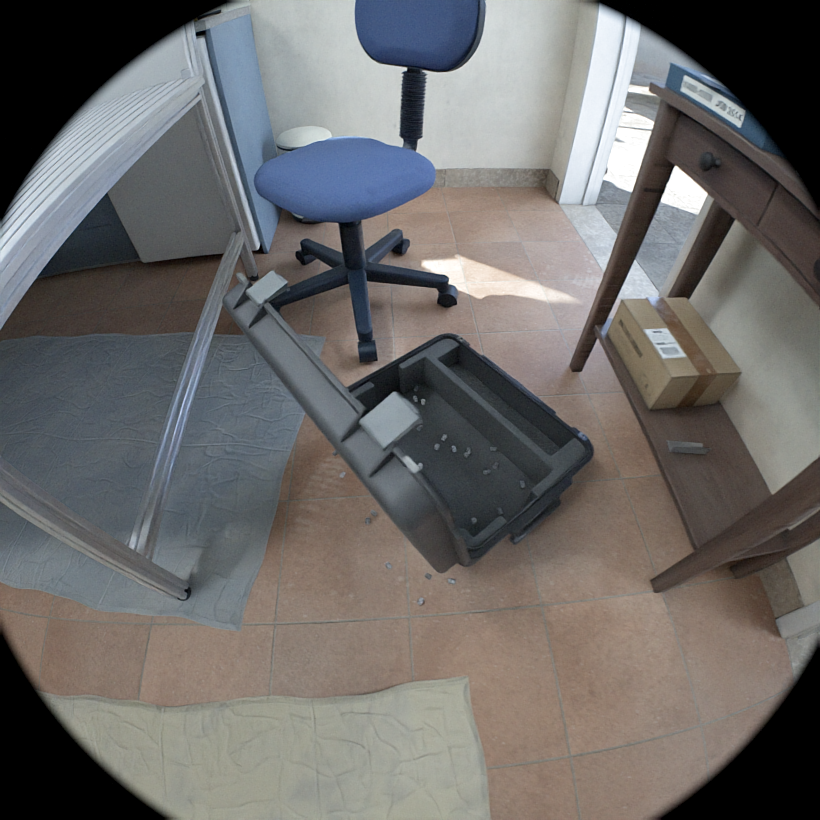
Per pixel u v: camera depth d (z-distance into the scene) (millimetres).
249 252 1507
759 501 794
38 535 961
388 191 1028
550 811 644
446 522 466
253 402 1224
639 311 977
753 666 767
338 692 778
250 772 686
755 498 799
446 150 1945
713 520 774
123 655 803
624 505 1014
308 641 836
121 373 1309
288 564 935
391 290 1549
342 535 976
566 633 839
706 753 673
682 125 662
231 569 925
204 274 1644
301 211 1024
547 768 691
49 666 769
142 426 1175
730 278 954
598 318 1105
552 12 1431
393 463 444
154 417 1194
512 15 1454
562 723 737
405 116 1187
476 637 840
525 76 1672
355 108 1757
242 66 1350
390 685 787
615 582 900
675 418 928
